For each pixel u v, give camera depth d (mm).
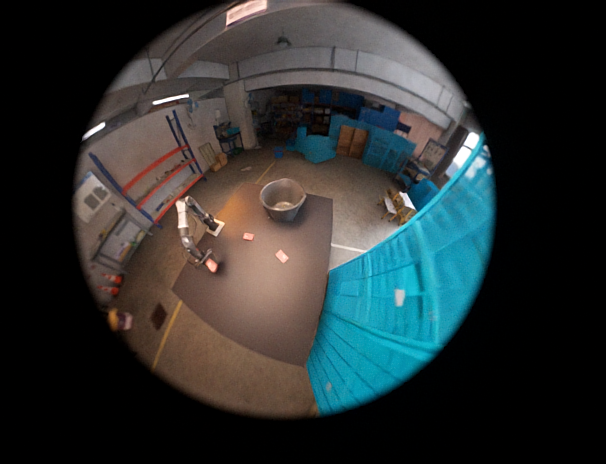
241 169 2931
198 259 462
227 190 2320
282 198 1023
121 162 760
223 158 3107
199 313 421
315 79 1864
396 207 1697
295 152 3620
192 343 514
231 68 1747
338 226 1632
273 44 1053
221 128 3040
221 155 2982
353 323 356
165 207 1683
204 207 1992
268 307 499
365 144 2956
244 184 1280
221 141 3187
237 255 721
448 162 1143
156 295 781
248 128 3476
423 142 2061
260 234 837
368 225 1600
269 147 4080
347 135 3051
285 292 560
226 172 2889
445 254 107
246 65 1700
